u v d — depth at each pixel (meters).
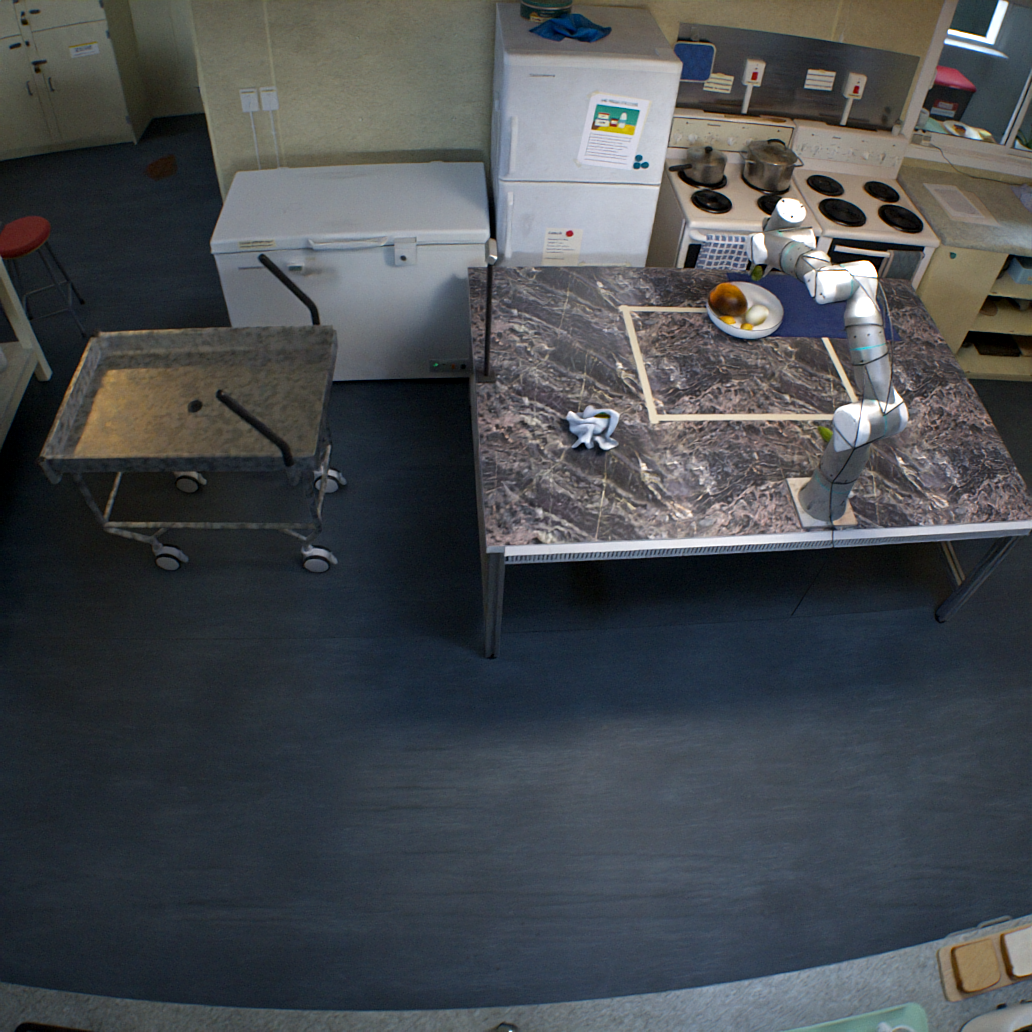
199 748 2.624
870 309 2.084
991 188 3.596
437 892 2.398
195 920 2.269
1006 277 3.619
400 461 3.437
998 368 4.007
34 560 3.022
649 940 2.333
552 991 2.225
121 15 4.501
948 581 3.214
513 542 2.321
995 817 2.586
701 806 2.612
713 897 2.422
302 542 3.163
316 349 2.827
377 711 2.761
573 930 2.346
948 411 2.772
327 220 3.062
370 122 3.331
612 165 2.882
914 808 2.613
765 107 3.366
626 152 2.839
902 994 1.463
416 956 2.269
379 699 2.789
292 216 3.074
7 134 4.794
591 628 3.008
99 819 2.430
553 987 2.233
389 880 2.410
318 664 2.853
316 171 3.294
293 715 2.729
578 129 2.752
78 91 4.655
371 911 2.345
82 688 2.712
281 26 2.913
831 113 3.388
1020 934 1.499
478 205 3.165
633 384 2.734
